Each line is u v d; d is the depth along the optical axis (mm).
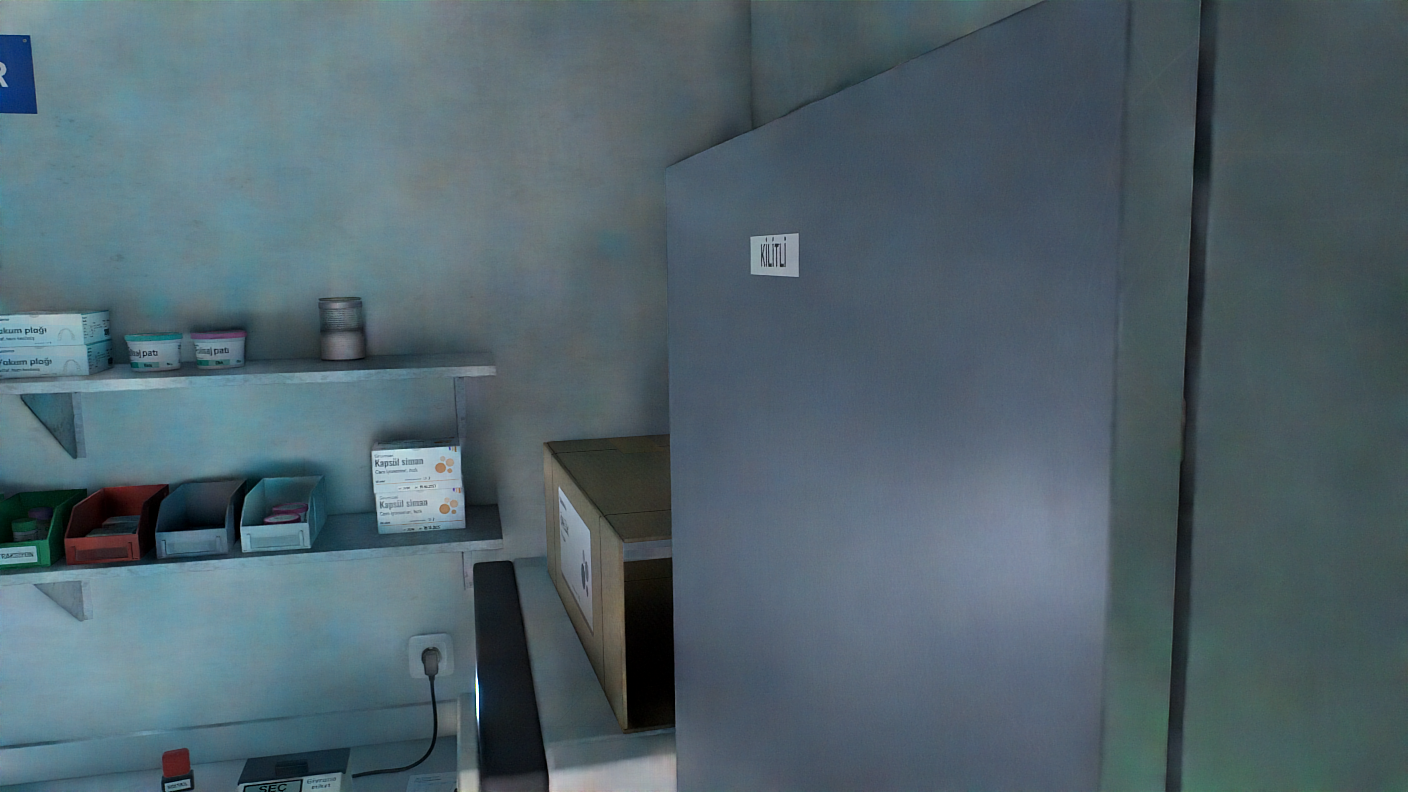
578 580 1033
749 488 534
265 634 2007
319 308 1874
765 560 511
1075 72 239
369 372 1730
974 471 295
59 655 1930
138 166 1859
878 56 1457
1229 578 240
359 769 1962
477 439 2051
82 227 1851
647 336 2100
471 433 2047
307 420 1976
